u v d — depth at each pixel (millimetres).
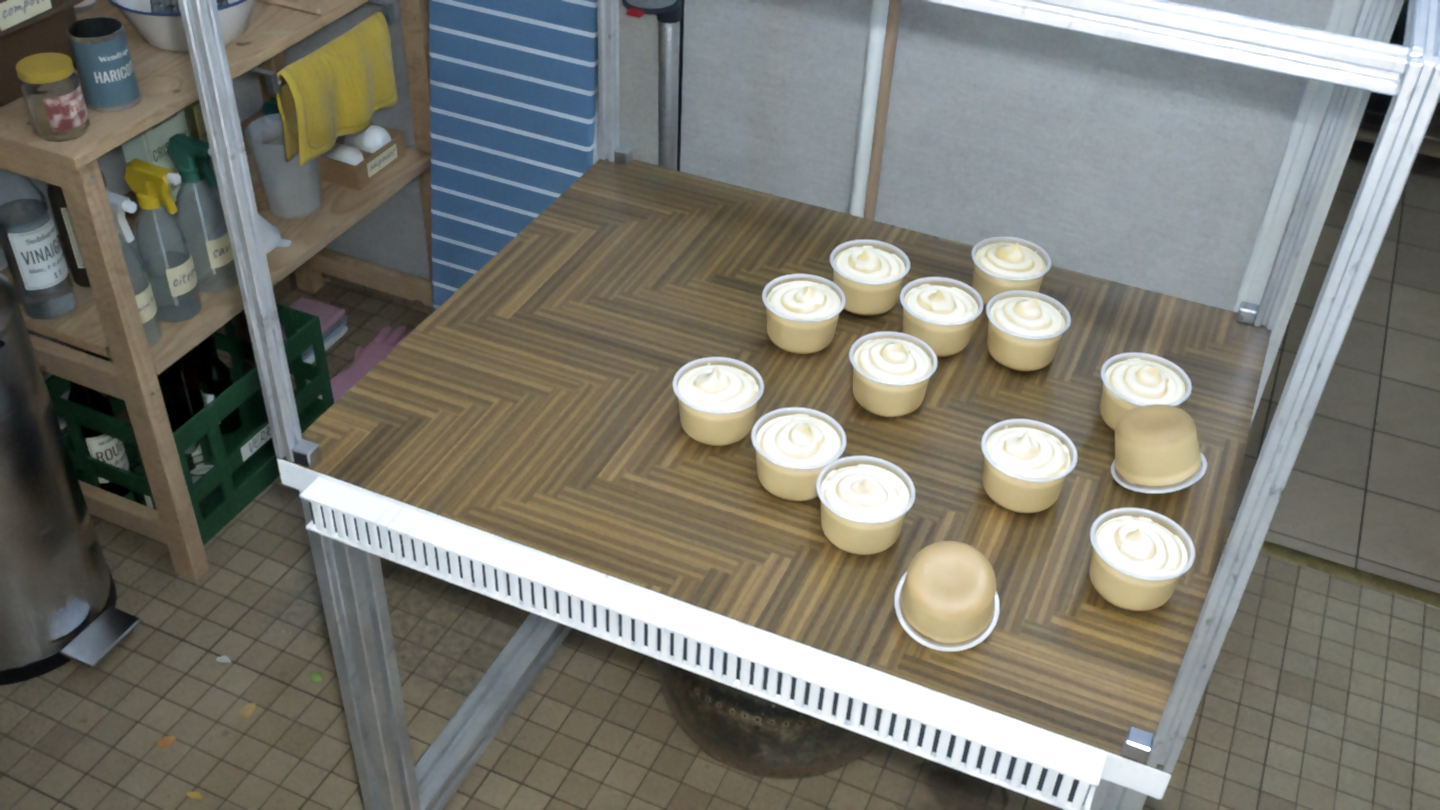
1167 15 750
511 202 2523
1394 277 3215
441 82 2468
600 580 1219
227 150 1111
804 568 1236
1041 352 1453
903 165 2300
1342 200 3489
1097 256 2246
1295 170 2021
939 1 798
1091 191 2186
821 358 1483
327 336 2820
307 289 2997
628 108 2466
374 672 1510
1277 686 2238
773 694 1173
